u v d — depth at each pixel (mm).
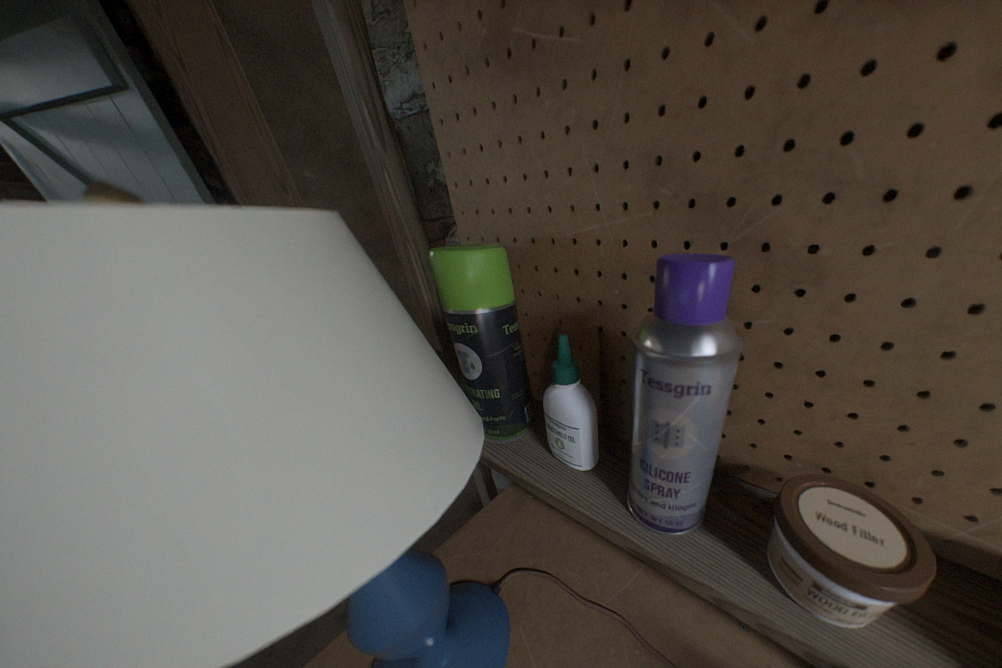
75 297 72
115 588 83
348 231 138
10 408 70
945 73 121
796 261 174
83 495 78
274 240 101
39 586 78
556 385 243
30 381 71
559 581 362
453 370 607
